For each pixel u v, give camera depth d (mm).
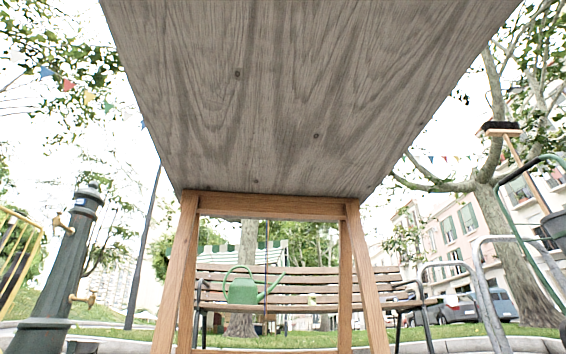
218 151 762
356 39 466
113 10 412
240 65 521
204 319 1934
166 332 606
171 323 624
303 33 460
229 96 590
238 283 1896
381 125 661
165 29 449
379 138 705
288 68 526
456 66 498
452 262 2294
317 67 523
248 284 1895
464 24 423
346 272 942
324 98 592
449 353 2210
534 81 5472
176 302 664
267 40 474
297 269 2322
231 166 826
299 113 633
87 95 4387
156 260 26820
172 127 676
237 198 952
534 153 4986
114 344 2021
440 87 548
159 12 421
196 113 634
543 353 2283
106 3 401
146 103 603
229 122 662
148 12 420
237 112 632
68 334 2162
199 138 714
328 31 455
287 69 529
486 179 5290
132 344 2040
